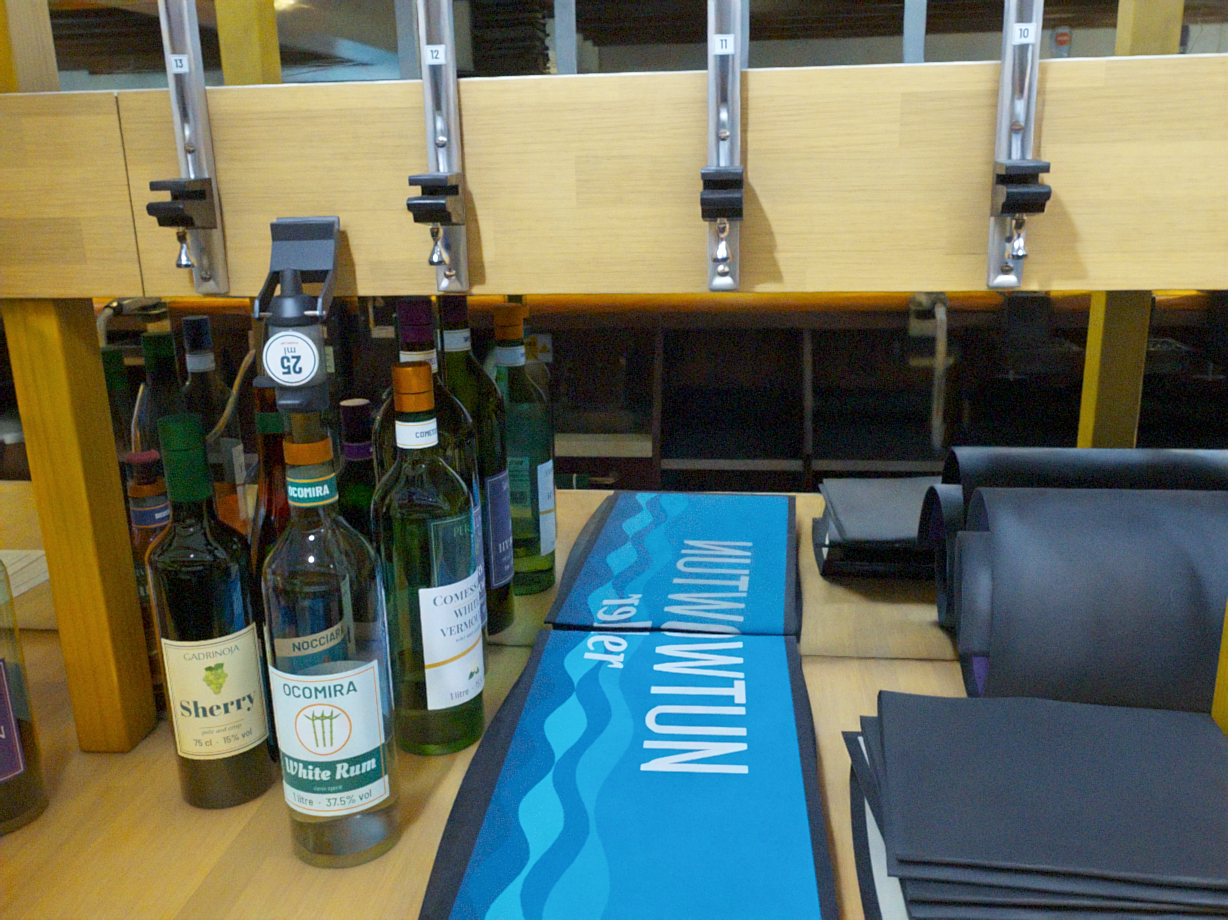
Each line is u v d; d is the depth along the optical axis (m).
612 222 0.722
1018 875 0.645
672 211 0.716
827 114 0.687
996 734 0.789
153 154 0.748
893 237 0.703
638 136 0.705
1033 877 0.643
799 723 0.880
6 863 0.768
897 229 0.701
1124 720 0.801
